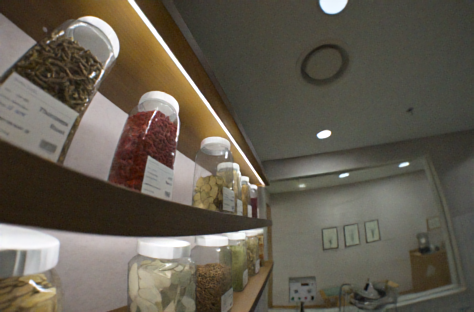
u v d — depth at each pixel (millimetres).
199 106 383
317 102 899
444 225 807
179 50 225
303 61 700
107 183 86
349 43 515
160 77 293
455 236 671
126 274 294
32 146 77
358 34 466
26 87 70
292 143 1397
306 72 762
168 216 136
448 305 484
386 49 486
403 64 524
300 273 2612
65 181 60
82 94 127
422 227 1931
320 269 2506
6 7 85
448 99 622
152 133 237
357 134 1209
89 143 282
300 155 1636
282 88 819
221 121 416
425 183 2204
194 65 255
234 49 615
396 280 1772
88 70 135
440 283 1157
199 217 186
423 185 2214
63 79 102
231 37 561
